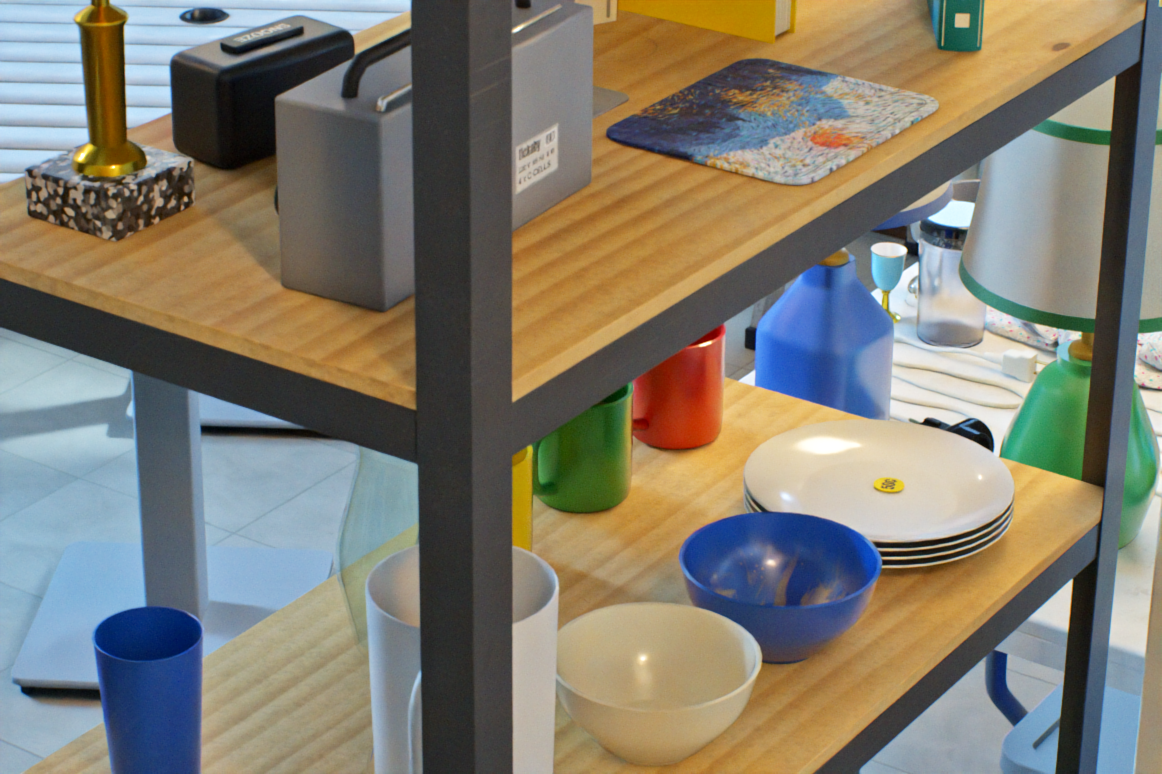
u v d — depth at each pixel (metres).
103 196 1.841
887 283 3.291
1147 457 2.808
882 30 2.226
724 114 2.052
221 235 1.862
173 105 1.967
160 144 2.003
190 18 4.237
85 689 4.039
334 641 2.266
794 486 2.437
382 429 1.689
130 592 4.214
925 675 2.253
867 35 2.216
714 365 2.535
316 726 2.157
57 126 3.831
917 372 3.198
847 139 2.011
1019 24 2.243
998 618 2.344
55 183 1.862
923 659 2.249
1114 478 2.472
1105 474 2.456
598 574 2.363
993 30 2.229
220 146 1.948
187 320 1.749
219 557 4.308
